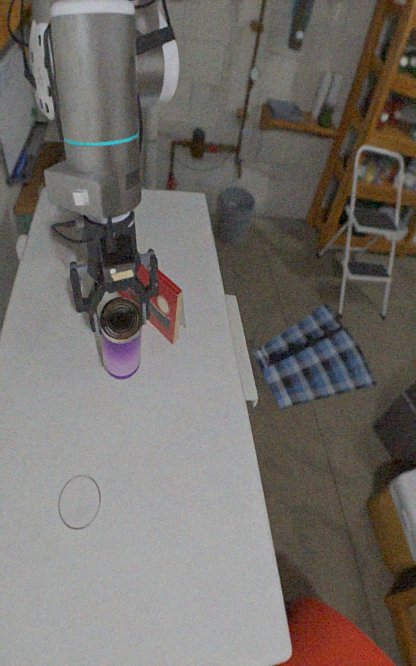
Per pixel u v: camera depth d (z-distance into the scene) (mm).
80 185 351
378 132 1943
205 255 974
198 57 1850
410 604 1207
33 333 732
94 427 641
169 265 926
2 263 1034
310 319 2134
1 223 1020
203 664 464
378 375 1983
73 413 649
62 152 1330
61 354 716
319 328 2103
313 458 1621
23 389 656
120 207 392
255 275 2291
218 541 567
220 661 469
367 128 1931
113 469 604
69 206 373
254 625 503
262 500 620
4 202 1040
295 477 1554
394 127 2086
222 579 535
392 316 2307
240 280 2238
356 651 642
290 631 772
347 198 2456
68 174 353
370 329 2192
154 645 468
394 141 1983
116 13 292
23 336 723
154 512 576
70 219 965
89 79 310
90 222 411
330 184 2591
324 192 2505
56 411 644
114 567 518
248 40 1824
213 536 570
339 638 682
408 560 1235
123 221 418
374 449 1700
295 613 829
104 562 519
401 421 1581
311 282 2351
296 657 689
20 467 574
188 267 934
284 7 1721
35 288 803
